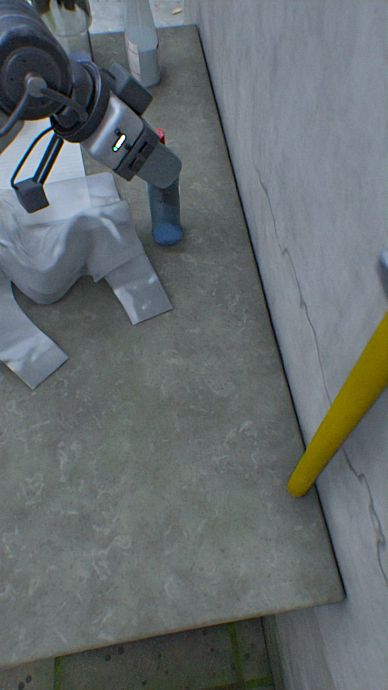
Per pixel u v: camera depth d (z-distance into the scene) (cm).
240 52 61.1
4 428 56.4
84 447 55.3
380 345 25.3
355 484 41.9
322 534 51.1
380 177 30.0
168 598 48.6
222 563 49.9
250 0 53.8
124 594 48.8
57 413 57.1
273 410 57.0
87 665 120.9
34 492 53.2
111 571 49.7
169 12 236.7
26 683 119.7
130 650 122.1
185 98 81.1
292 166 46.5
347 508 45.0
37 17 42.7
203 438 55.6
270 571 49.6
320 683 68.1
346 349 39.2
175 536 51.1
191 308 63.4
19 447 55.4
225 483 53.4
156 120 78.9
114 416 56.9
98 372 59.4
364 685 48.8
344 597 48.8
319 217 41.1
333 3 33.8
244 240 68.2
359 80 31.2
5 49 40.1
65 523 51.8
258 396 57.8
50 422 56.7
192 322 62.4
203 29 85.2
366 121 30.9
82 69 46.8
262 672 119.9
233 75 66.6
